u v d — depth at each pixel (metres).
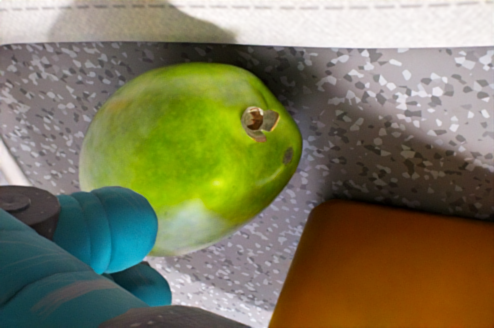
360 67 0.180
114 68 0.212
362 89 0.185
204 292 0.297
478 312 0.182
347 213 0.212
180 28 0.186
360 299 0.191
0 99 0.244
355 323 0.186
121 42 0.203
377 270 0.196
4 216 0.058
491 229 0.199
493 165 0.189
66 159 0.258
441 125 0.185
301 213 0.233
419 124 0.187
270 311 0.290
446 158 0.193
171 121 0.164
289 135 0.176
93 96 0.225
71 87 0.226
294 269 0.204
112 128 0.172
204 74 0.172
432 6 0.155
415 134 0.190
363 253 0.201
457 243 0.198
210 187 0.165
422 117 0.185
